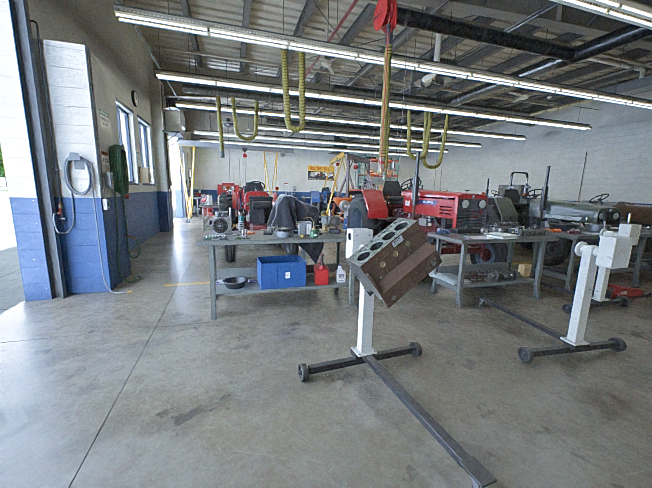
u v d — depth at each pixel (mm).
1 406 1866
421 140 13956
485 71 6093
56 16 3881
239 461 1534
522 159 13948
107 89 4006
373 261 1783
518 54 8434
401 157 21168
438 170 19604
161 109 8605
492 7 5116
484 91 7973
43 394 1981
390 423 1811
